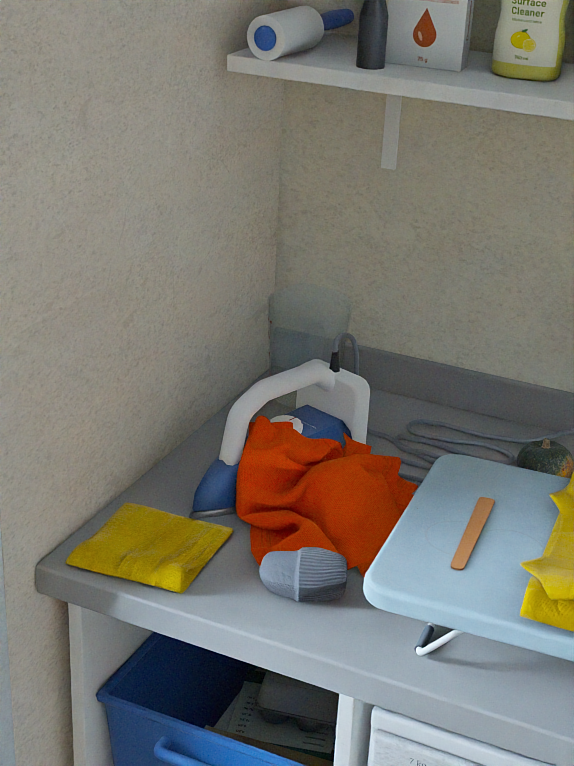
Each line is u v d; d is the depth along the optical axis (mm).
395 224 1731
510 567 1252
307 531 1401
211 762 1459
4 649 1369
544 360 1714
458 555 1262
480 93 1383
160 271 1506
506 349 1732
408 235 1729
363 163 1717
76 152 1282
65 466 1402
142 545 1417
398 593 1204
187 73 1459
